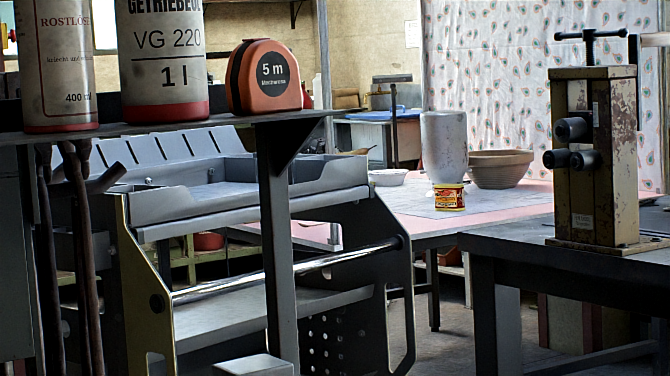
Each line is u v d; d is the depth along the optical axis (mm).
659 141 3856
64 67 996
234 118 1072
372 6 6863
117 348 2086
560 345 4652
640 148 3961
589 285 2395
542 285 2516
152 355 2077
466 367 4515
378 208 2487
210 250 6589
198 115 1057
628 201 2316
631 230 2327
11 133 1037
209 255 6503
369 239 2516
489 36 4604
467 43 4732
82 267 1193
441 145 4062
